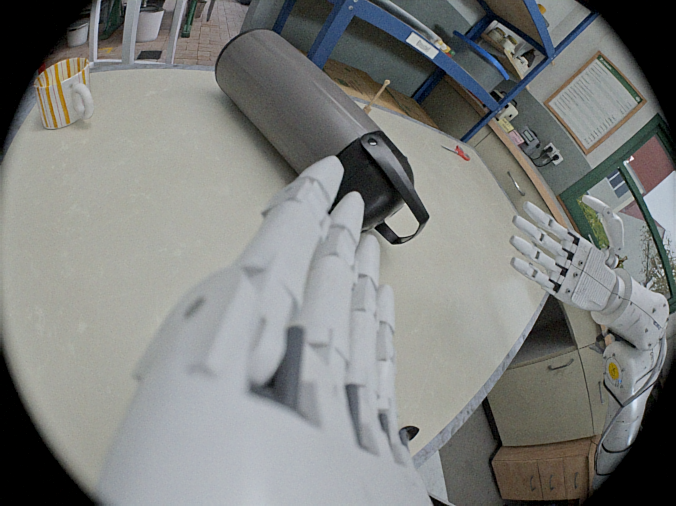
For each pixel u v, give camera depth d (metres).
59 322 0.118
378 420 0.052
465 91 1.068
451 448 1.022
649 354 0.133
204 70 0.366
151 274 0.187
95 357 0.128
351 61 0.969
